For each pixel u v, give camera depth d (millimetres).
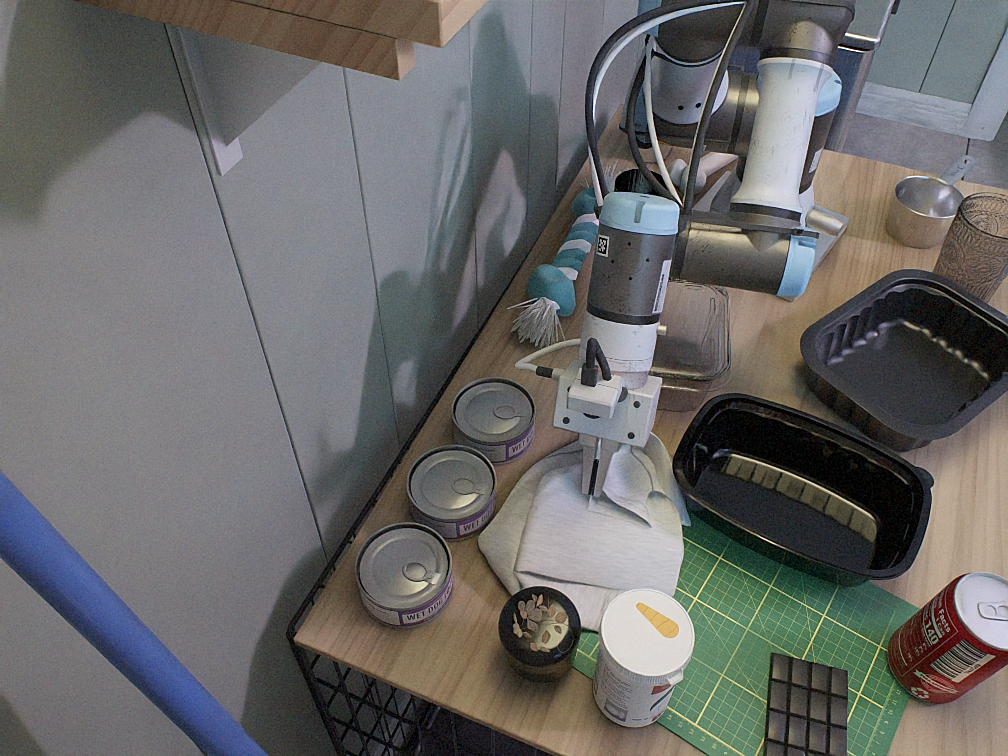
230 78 483
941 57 2289
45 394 455
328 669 972
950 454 887
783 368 962
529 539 769
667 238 689
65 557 381
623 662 625
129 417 523
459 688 728
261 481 697
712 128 962
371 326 797
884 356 973
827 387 903
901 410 922
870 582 789
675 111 925
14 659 496
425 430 905
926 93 2368
